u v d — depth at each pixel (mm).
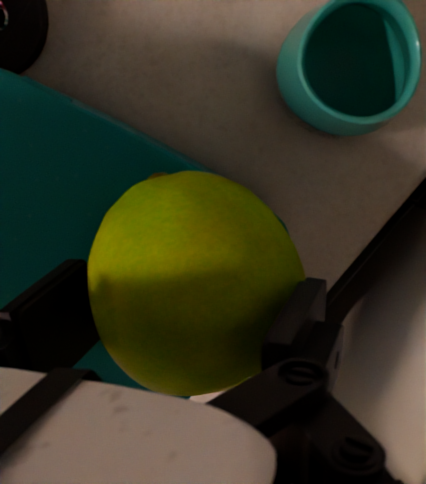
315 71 233
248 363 146
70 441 88
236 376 150
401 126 252
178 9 219
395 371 275
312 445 106
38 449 86
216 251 129
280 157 266
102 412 94
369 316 334
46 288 152
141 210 131
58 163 194
